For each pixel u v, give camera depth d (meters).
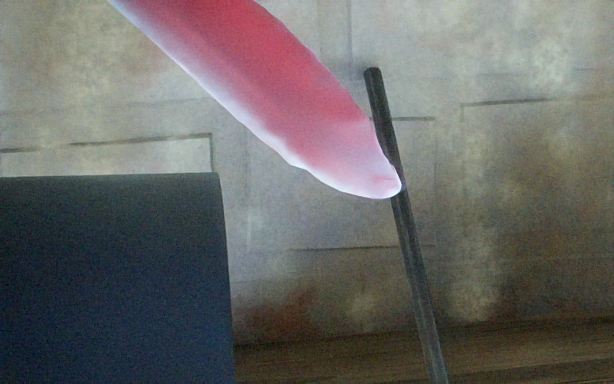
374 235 0.961
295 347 0.950
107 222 0.053
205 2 0.352
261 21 0.356
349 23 0.923
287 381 0.906
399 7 0.926
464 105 0.953
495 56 0.949
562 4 0.950
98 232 0.052
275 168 0.935
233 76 0.353
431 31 0.935
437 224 0.971
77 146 0.899
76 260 0.051
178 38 0.350
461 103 0.953
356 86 0.935
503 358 0.937
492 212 0.976
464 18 0.938
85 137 0.904
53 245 0.052
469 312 0.990
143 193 0.054
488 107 0.956
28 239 0.052
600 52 0.965
